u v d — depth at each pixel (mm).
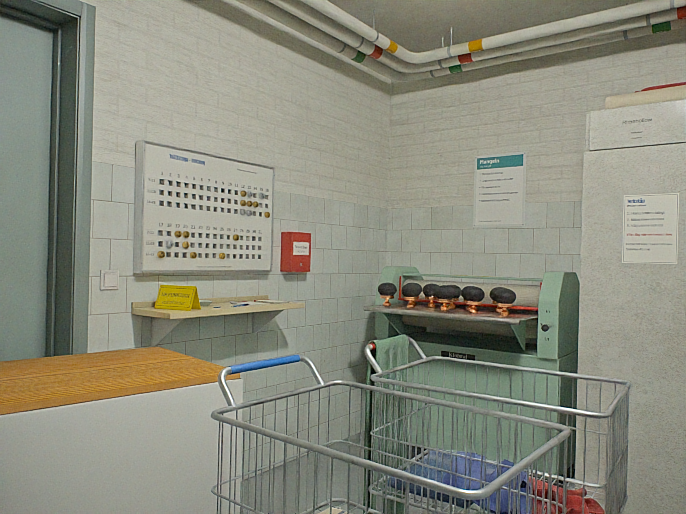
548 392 2709
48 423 1389
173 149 2415
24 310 2156
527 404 1323
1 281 2088
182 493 1645
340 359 3501
